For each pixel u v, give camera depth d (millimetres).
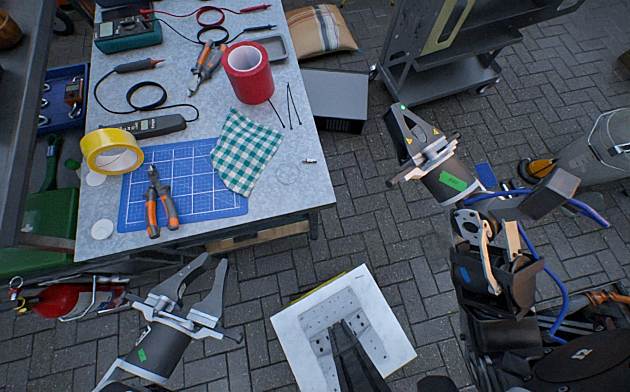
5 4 719
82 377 1136
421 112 1633
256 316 1224
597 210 1417
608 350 160
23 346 1176
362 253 1327
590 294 1245
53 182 906
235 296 1254
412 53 1272
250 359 1163
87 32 1860
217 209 574
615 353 154
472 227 323
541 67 1766
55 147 943
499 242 1350
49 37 692
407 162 330
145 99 681
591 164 1283
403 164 337
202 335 314
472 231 326
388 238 1356
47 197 795
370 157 1520
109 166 576
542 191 244
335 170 1494
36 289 938
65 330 1199
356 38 1851
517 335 305
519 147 1548
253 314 1227
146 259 908
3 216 487
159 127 621
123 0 788
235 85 618
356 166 1498
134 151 566
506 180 1474
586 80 1728
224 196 585
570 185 241
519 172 1478
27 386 1126
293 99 684
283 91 693
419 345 1184
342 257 1320
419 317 1226
